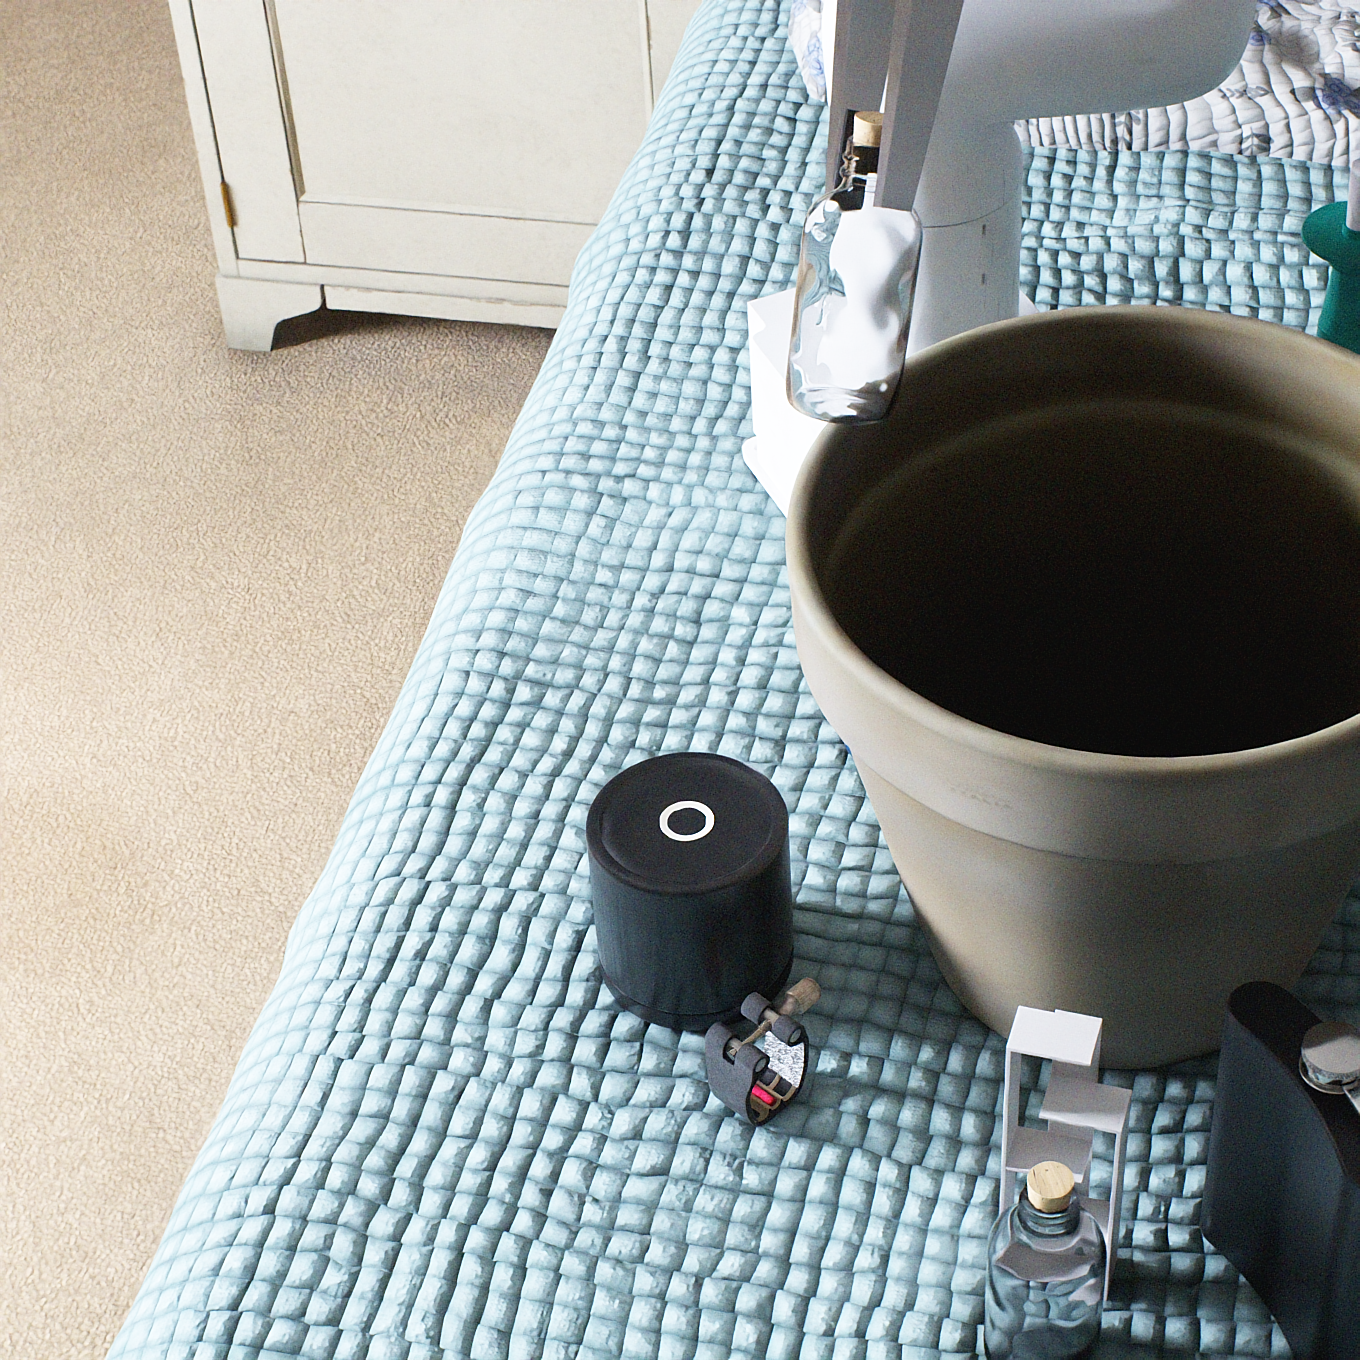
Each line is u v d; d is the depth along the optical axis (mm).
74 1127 1991
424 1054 1153
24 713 2292
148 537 2433
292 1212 1103
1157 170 1543
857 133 963
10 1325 1879
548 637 1320
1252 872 988
